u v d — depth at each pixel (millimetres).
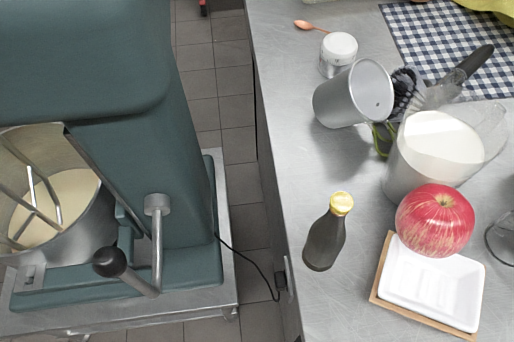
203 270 937
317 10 743
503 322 453
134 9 332
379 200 535
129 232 793
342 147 580
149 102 425
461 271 450
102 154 547
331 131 595
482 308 461
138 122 495
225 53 1954
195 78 1867
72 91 384
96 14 317
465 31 710
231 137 1687
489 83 644
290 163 566
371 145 582
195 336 1275
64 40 329
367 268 486
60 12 311
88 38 331
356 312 459
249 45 1983
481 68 661
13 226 918
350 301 466
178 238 889
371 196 538
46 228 915
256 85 1068
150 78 396
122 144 533
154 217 665
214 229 993
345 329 449
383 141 585
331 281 478
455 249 404
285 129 597
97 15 317
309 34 708
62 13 312
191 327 1290
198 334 1278
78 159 974
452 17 729
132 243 794
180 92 640
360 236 508
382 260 454
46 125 846
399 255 470
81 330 1156
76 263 817
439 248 402
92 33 327
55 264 779
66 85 376
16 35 319
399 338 444
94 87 383
